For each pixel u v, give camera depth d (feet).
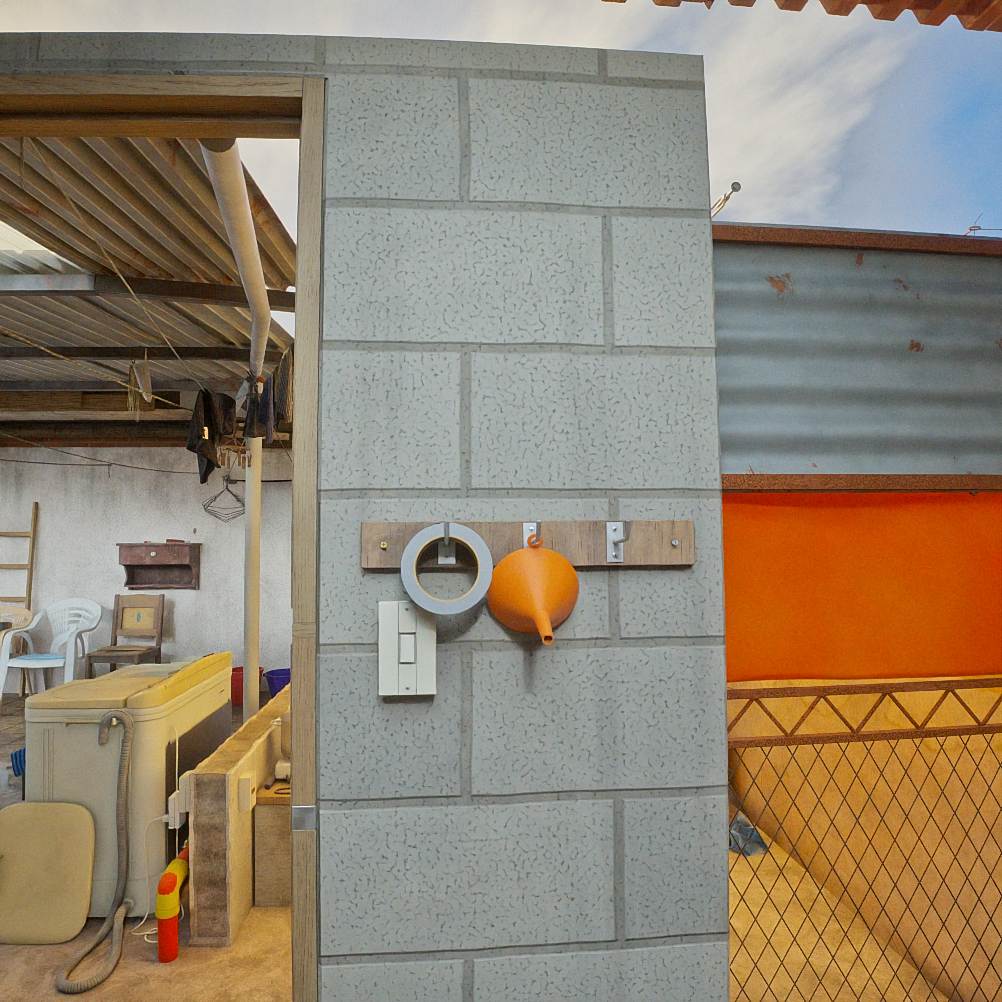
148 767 7.219
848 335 3.301
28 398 15.812
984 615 3.361
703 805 2.790
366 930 2.650
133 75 2.802
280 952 6.650
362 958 2.641
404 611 2.641
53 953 6.515
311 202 2.826
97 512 18.798
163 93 2.807
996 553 3.413
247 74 2.849
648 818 2.768
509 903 2.701
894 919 6.514
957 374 3.377
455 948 2.672
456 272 2.856
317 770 2.690
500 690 2.755
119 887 6.957
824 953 6.506
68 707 7.140
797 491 3.250
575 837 2.740
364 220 2.839
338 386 2.784
